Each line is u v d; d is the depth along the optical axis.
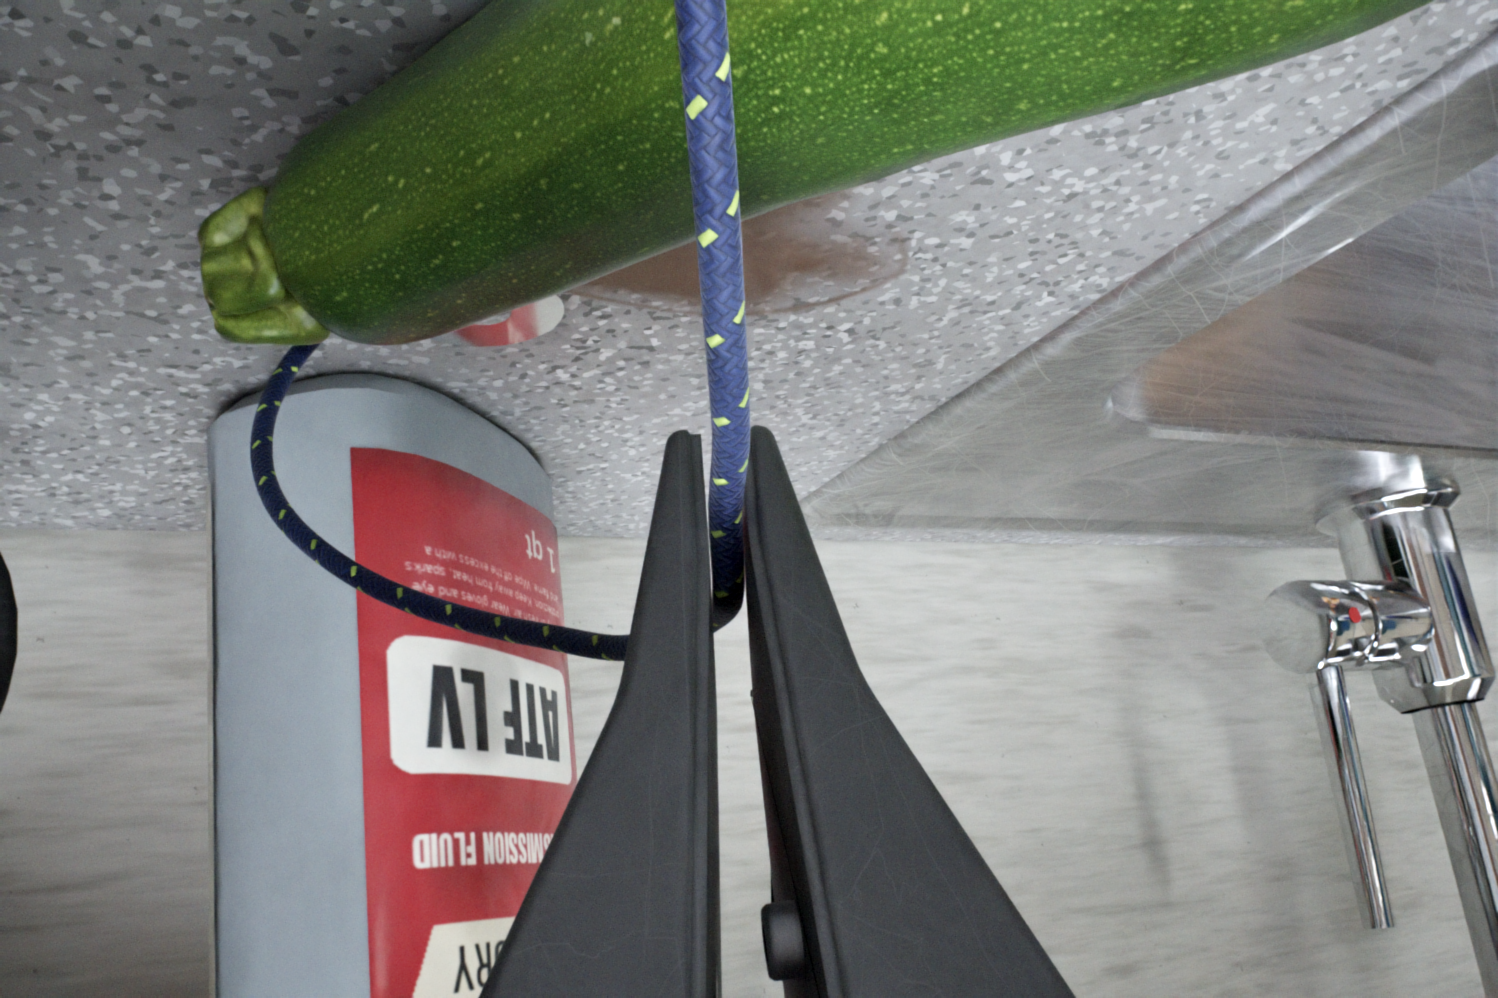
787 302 0.292
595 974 0.087
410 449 0.294
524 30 0.165
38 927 0.354
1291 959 0.554
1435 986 0.588
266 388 0.209
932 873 0.092
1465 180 0.529
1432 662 0.496
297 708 0.271
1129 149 0.251
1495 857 0.483
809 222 0.260
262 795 0.268
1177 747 0.562
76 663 0.379
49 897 0.357
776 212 0.253
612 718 0.100
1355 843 0.462
